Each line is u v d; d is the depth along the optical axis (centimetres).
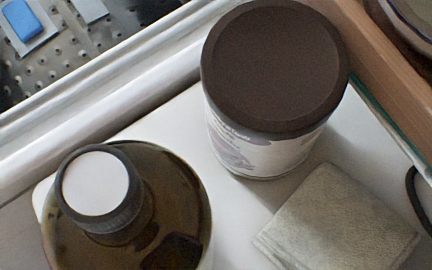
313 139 38.4
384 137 45.8
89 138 46.1
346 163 45.1
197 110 46.5
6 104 61.6
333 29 35.2
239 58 34.7
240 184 44.6
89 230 23.0
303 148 38.7
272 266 42.6
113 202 21.6
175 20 50.5
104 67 49.2
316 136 38.5
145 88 46.0
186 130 46.0
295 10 35.5
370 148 45.5
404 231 41.1
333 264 41.1
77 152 22.1
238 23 35.4
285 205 42.1
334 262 41.1
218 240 43.2
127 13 63.8
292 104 33.7
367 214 41.3
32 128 48.0
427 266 42.6
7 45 62.2
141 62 49.8
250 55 34.7
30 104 47.8
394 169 44.9
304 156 42.0
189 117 46.3
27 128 47.7
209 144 45.6
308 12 35.5
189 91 47.1
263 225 43.6
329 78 34.2
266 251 42.0
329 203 41.8
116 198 21.7
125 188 21.8
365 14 34.4
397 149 45.4
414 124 34.7
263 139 34.4
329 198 41.9
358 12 34.4
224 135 37.8
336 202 41.7
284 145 36.1
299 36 35.1
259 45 34.9
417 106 33.2
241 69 34.4
